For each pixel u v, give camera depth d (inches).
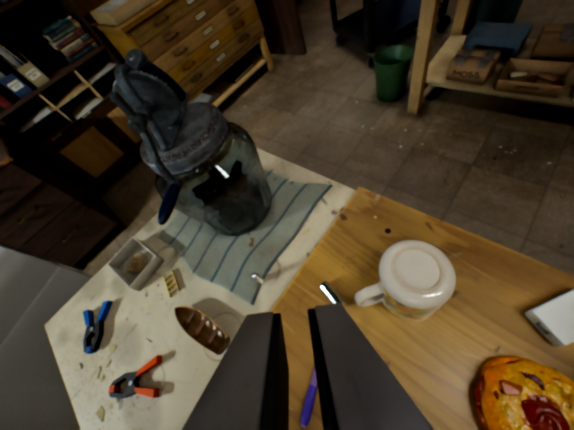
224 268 19.14
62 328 20.25
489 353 11.91
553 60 51.53
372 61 76.66
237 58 82.59
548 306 11.60
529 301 12.55
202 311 17.80
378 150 60.48
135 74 11.39
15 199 48.88
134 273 21.18
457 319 12.95
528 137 51.67
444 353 12.35
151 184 77.37
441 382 11.81
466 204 47.63
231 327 16.63
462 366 11.92
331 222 18.86
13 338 22.10
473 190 48.74
